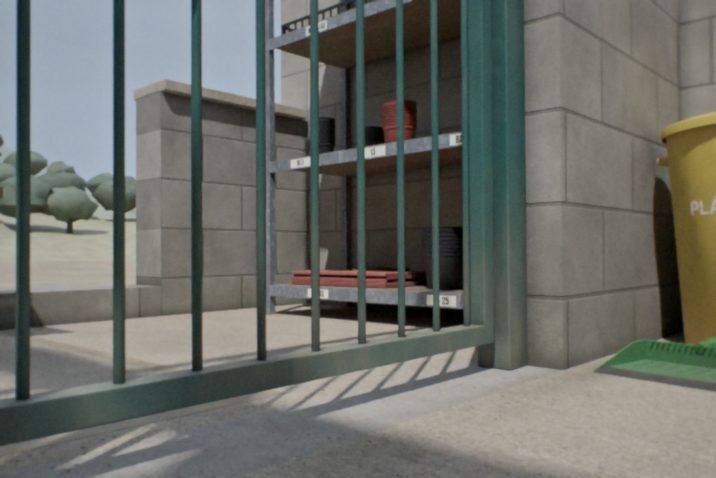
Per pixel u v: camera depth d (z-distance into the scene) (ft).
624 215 5.224
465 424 2.996
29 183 2.165
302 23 8.246
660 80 5.957
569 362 4.411
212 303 8.832
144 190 8.554
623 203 5.211
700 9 6.300
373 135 8.488
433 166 3.922
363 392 3.693
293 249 9.954
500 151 4.383
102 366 4.597
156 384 2.448
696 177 4.945
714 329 4.886
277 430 2.914
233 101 9.026
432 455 2.543
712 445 2.651
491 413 3.197
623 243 5.198
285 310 8.964
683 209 5.130
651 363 4.517
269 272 8.382
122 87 2.411
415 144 6.741
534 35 4.500
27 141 2.158
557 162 4.376
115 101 2.399
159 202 8.287
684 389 3.721
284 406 3.368
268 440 2.760
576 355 4.497
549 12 4.423
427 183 8.574
